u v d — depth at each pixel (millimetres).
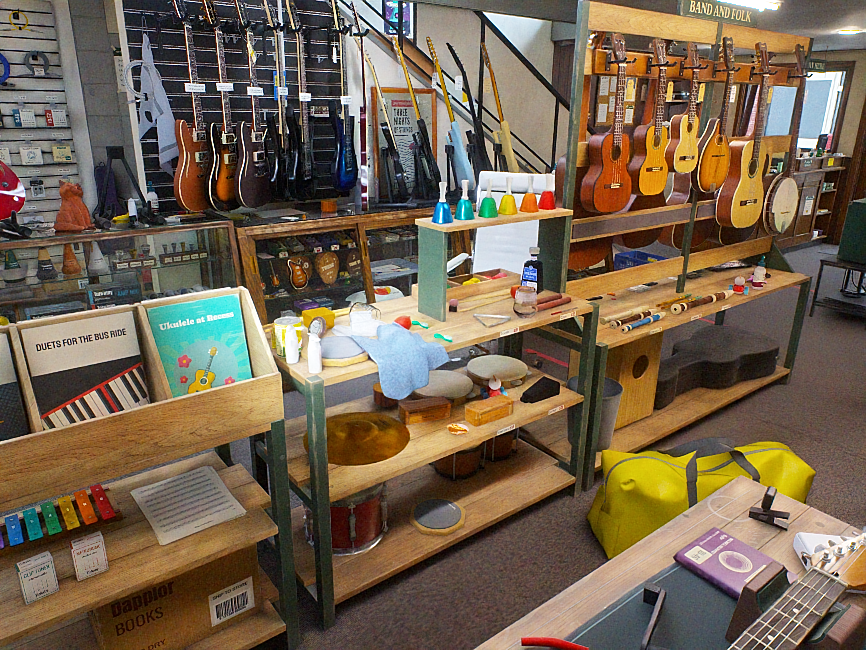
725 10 2782
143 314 1526
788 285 3383
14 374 1383
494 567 2231
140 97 3142
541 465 2680
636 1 4056
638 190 2573
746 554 940
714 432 3181
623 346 2813
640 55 2479
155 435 1453
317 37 3688
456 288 2385
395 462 1998
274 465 1675
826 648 704
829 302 4899
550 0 4074
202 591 1746
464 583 2154
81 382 1470
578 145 2426
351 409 2336
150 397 1609
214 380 1656
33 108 4031
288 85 3658
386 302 2356
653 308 2933
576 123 2384
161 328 1569
